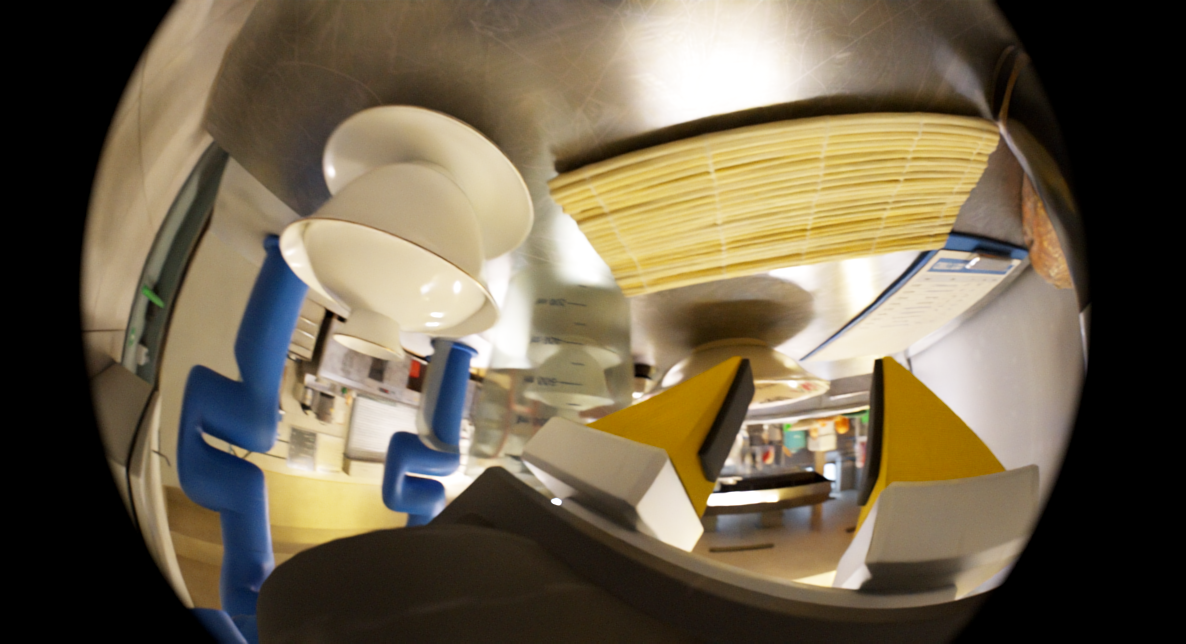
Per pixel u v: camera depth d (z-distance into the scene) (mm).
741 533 4739
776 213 136
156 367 391
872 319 240
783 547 3667
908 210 107
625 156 118
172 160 121
